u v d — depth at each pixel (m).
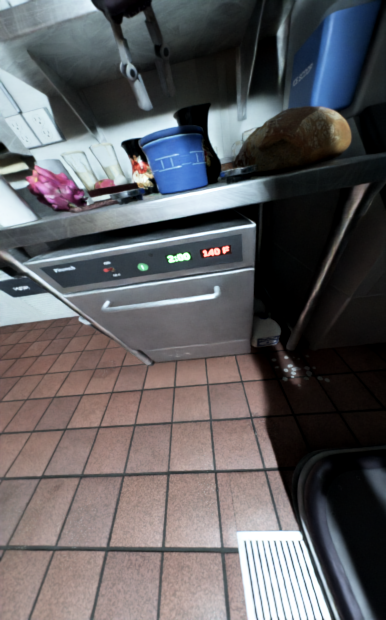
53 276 0.392
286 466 0.536
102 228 0.302
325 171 0.250
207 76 0.537
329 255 0.405
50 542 0.490
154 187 0.516
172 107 0.583
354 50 0.298
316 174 0.252
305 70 0.340
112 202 0.362
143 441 0.651
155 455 0.611
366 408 0.621
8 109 0.573
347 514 0.314
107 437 0.682
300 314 0.610
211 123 0.616
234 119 0.611
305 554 0.412
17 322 1.494
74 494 0.565
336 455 0.387
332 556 0.284
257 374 0.790
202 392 0.764
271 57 0.515
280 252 0.853
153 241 0.337
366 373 0.717
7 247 0.323
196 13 0.372
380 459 0.364
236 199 0.274
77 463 0.630
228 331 0.615
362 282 0.430
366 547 0.285
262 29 0.451
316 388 0.702
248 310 0.520
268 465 0.544
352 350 0.808
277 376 0.769
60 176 0.413
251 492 0.505
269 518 0.462
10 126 0.595
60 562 0.460
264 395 0.712
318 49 0.302
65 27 0.346
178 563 0.430
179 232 0.352
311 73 0.327
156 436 0.658
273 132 0.275
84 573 0.440
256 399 0.705
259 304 0.937
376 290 0.456
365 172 0.253
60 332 1.308
